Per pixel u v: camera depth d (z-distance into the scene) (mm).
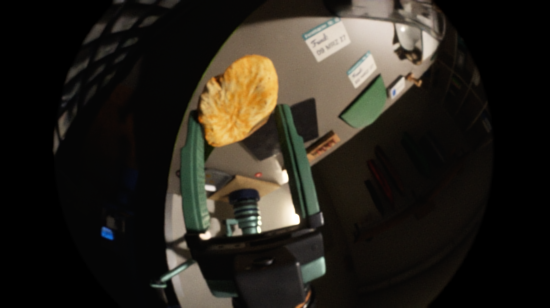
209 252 52
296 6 116
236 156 416
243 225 520
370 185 1274
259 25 142
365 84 285
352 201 1732
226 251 56
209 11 436
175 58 639
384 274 762
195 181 72
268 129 341
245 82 75
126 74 422
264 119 114
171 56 608
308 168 91
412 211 785
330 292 651
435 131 841
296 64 220
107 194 1445
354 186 1789
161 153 1379
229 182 521
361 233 1385
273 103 101
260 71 73
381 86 286
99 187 1196
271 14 127
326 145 458
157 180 1785
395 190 1262
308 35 168
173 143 1331
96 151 658
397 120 1438
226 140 104
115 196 1727
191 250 53
